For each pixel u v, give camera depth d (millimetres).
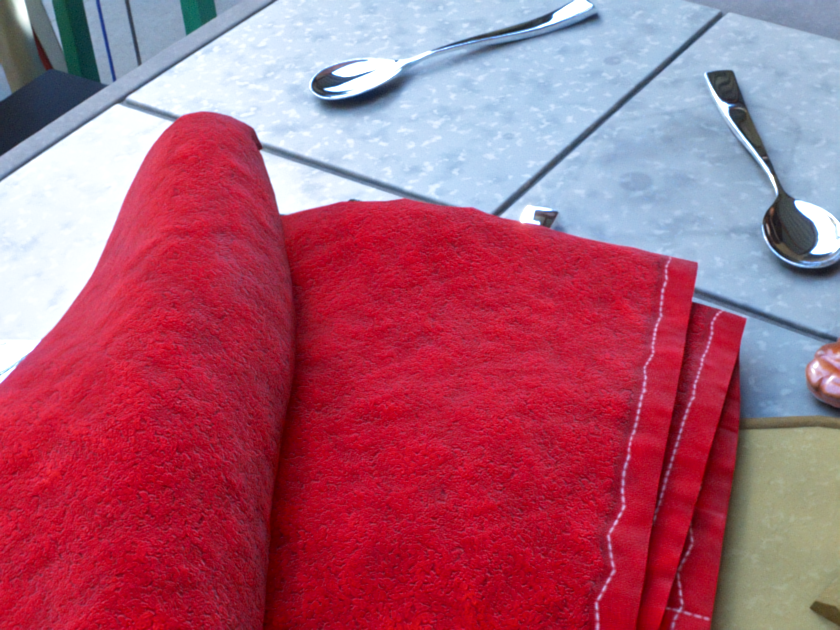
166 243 429
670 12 679
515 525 386
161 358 387
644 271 477
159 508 353
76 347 406
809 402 465
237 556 357
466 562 377
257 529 369
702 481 412
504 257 478
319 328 458
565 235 489
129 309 407
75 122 647
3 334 530
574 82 634
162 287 410
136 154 620
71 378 390
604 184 571
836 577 392
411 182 583
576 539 385
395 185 583
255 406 393
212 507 361
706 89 621
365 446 409
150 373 382
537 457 403
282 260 449
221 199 450
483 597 371
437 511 389
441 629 366
